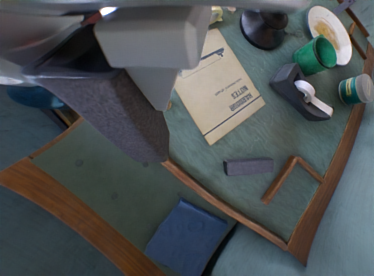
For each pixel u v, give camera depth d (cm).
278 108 35.3
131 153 8.1
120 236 37.5
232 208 24.1
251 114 32.3
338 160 37.4
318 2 54.6
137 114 5.1
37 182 35.5
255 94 33.9
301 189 31.5
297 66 32.6
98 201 36.1
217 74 32.3
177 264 36.1
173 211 40.4
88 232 35.9
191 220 41.0
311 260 26.8
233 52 35.4
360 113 46.0
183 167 25.6
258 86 35.1
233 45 35.9
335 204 31.5
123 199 38.4
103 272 37.8
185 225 39.8
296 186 31.3
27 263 33.0
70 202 36.2
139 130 5.8
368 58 58.2
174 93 28.8
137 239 36.6
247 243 39.3
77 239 38.4
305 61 35.6
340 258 24.5
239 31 37.6
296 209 29.6
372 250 23.0
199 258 38.1
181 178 22.8
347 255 24.2
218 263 40.2
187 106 28.5
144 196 40.9
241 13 39.5
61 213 35.4
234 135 30.3
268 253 33.0
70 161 36.5
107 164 39.9
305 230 28.7
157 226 39.2
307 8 50.5
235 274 34.8
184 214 41.0
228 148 29.2
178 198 44.2
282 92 34.4
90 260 37.6
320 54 39.4
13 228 34.7
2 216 35.0
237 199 26.7
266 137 32.4
